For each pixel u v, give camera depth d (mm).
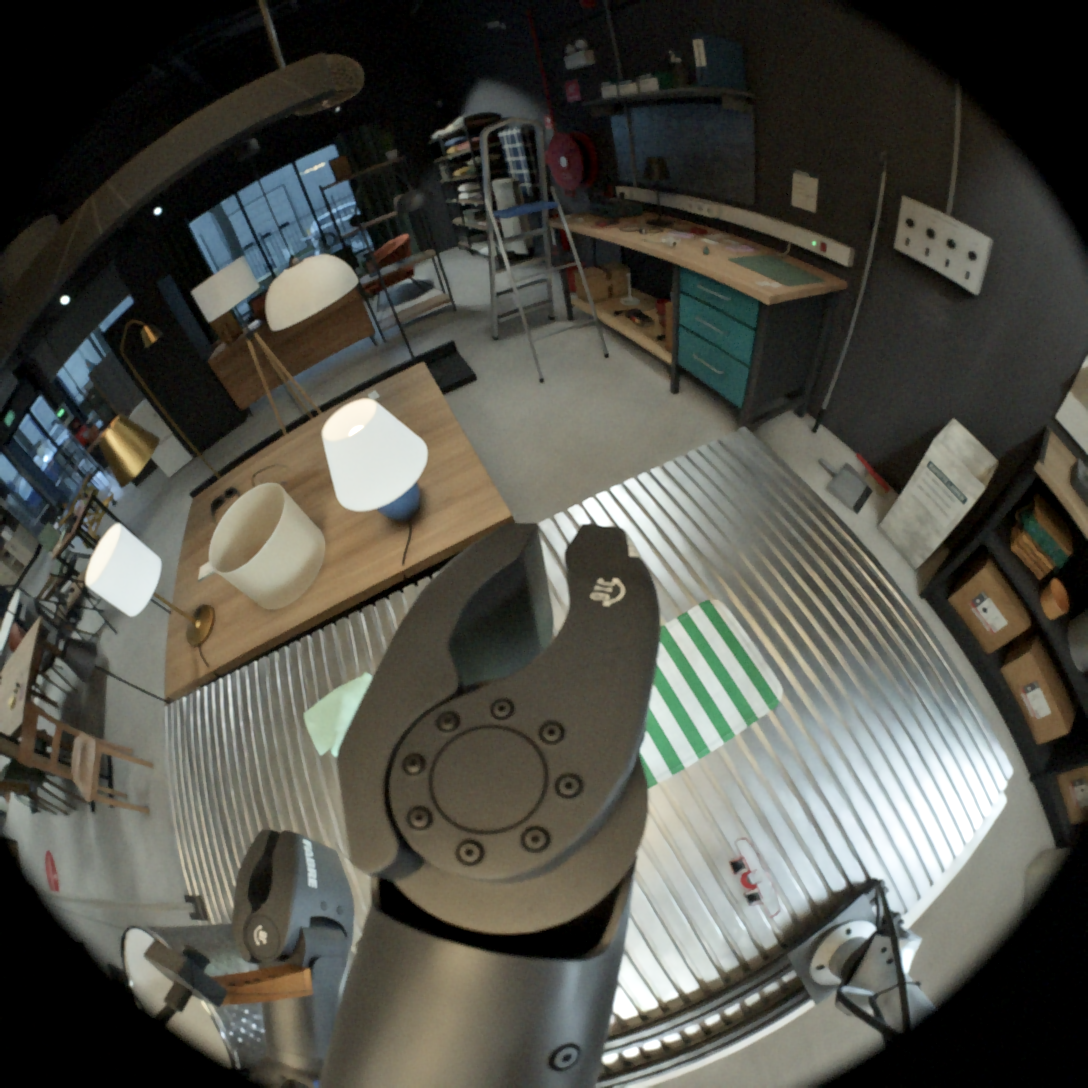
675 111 1358
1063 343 383
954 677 402
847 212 1037
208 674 878
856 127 659
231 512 964
